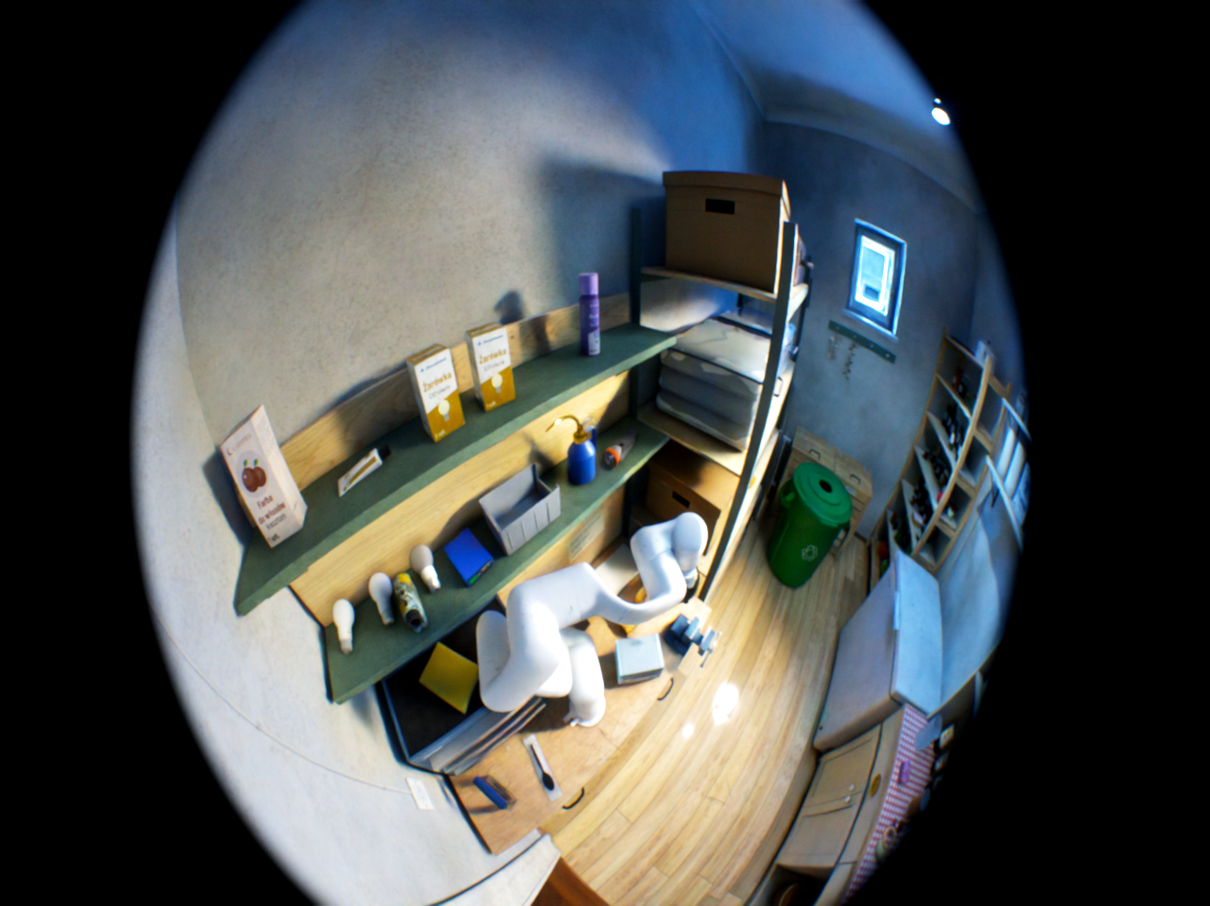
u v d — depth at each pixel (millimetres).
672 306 1075
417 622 423
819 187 1275
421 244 411
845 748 555
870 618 928
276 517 230
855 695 695
